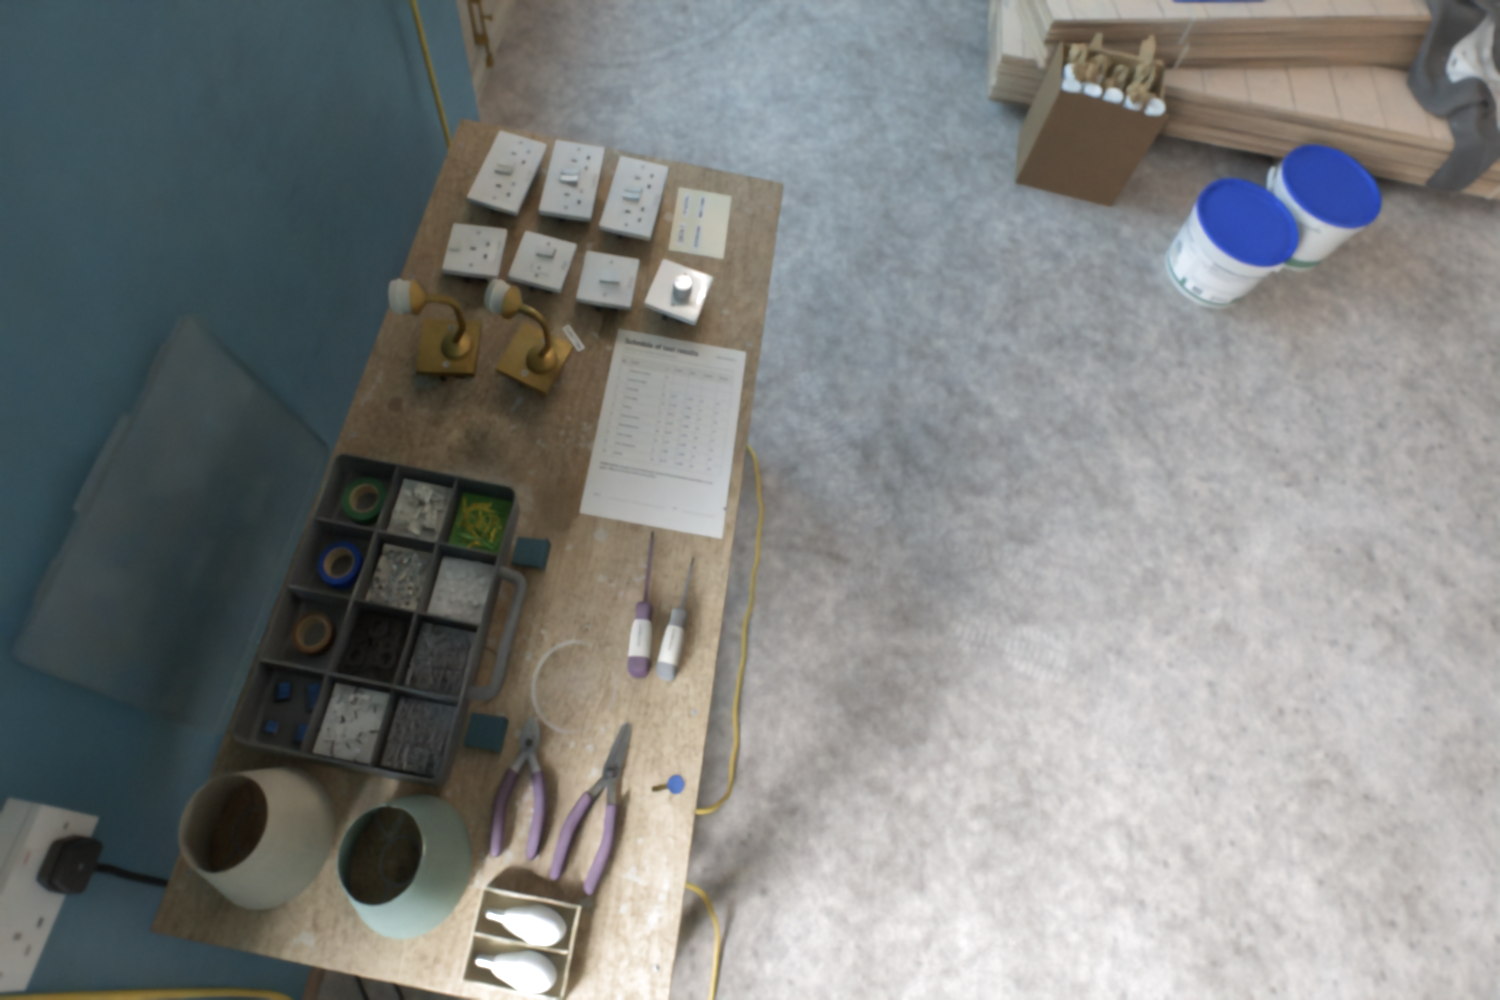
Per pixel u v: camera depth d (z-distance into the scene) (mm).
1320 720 1933
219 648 1048
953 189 2550
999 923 1697
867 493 2087
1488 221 2678
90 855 790
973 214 2513
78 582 793
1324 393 2334
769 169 2524
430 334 1175
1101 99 2294
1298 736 1913
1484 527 2191
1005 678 1915
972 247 2458
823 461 2116
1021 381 2269
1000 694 1898
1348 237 2403
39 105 672
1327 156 2456
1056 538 2077
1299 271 2521
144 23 768
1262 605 2045
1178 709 1917
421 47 1324
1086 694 1914
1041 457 2173
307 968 1479
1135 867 1764
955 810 1784
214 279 926
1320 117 2519
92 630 821
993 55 2670
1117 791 1828
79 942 872
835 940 1660
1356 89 2579
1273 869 1785
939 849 1748
